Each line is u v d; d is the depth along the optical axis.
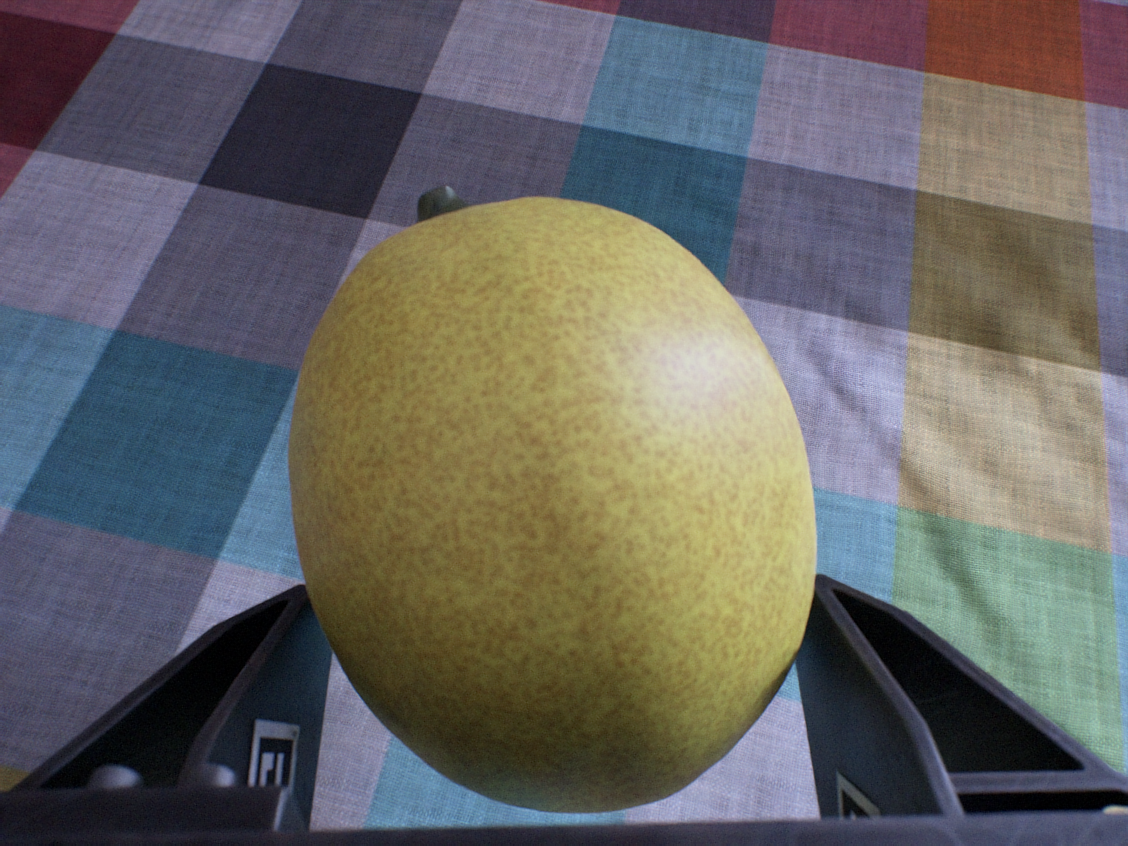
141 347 0.232
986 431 0.228
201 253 0.246
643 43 0.291
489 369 0.092
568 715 0.096
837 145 0.273
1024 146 0.275
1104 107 0.284
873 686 0.100
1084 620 0.205
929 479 0.221
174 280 0.242
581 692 0.094
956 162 0.271
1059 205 0.264
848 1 0.304
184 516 0.210
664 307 0.100
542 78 0.282
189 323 0.236
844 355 0.237
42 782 0.096
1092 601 0.207
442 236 0.104
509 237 0.100
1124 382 0.236
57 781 0.098
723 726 0.104
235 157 0.263
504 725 0.097
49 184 0.256
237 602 0.201
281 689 0.110
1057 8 0.306
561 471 0.089
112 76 0.277
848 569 0.209
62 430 0.220
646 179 0.264
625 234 0.106
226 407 0.224
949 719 0.112
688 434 0.094
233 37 0.287
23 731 0.187
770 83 0.285
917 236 0.257
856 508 0.217
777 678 0.111
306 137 0.268
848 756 0.109
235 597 0.202
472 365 0.092
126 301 0.238
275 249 0.248
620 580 0.091
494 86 0.280
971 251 0.255
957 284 0.249
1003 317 0.244
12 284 0.240
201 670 0.112
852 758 0.107
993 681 0.106
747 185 0.264
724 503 0.096
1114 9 0.307
